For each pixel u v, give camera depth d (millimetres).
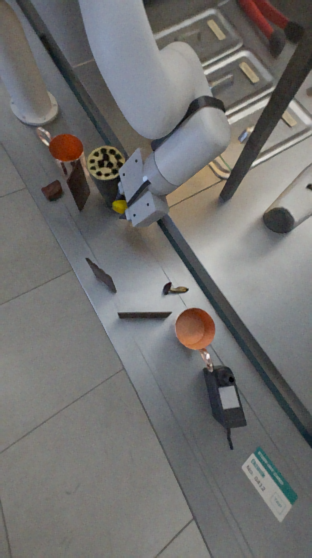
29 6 841
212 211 629
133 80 293
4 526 1146
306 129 717
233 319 580
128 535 1149
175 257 643
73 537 1141
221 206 634
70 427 1247
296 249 605
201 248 594
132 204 495
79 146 669
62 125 756
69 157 710
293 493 505
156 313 524
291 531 491
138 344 566
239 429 529
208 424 528
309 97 754
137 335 572
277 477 510
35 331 1376
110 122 700
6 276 1464
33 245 1533
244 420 471
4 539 1136
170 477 1209
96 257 632
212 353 572
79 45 773
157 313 524
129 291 608
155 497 1186
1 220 1574
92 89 730
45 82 795
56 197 673
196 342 576
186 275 629
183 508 1182
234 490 500
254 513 493
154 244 652
